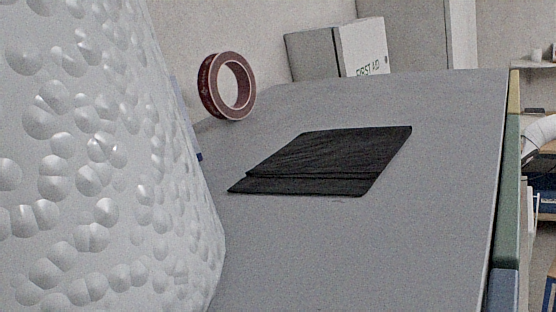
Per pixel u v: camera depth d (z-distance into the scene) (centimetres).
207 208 21.6
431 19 116.7
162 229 16.4
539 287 279.5
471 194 27.5
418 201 27.6
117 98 13.7
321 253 23.7
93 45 12.4
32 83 10.4
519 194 27.6
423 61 125.1
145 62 15.9
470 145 35.6
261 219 28.6
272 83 82.8
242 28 71.2
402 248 23.0
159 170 16.4
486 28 298.2
